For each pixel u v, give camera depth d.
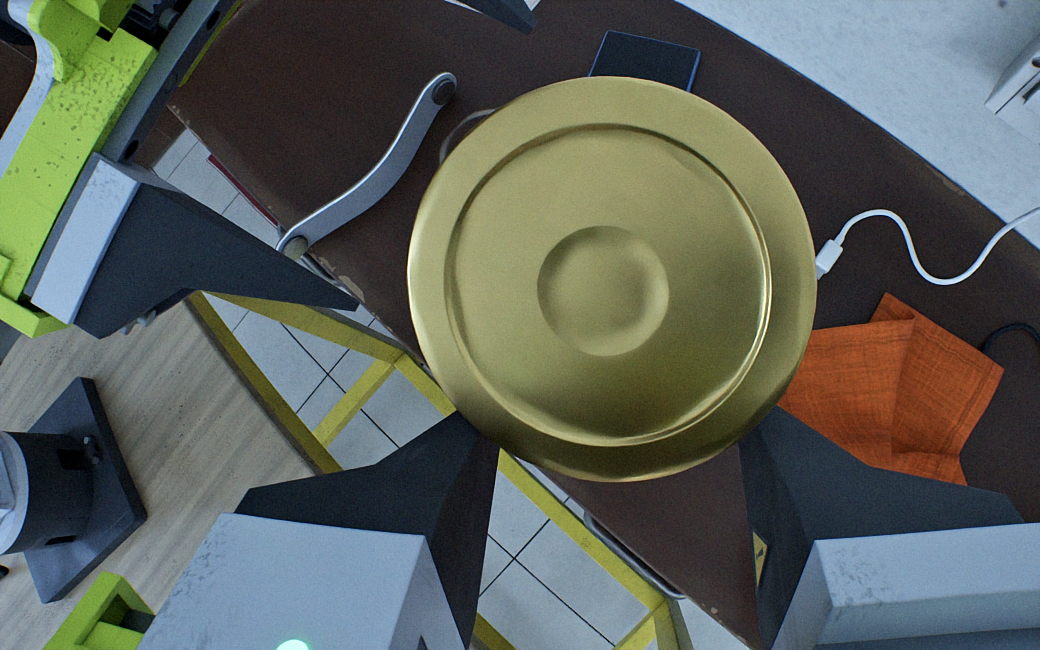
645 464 0.103
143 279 0.114
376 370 1.129
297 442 0.383
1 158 0.106
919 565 0.065
